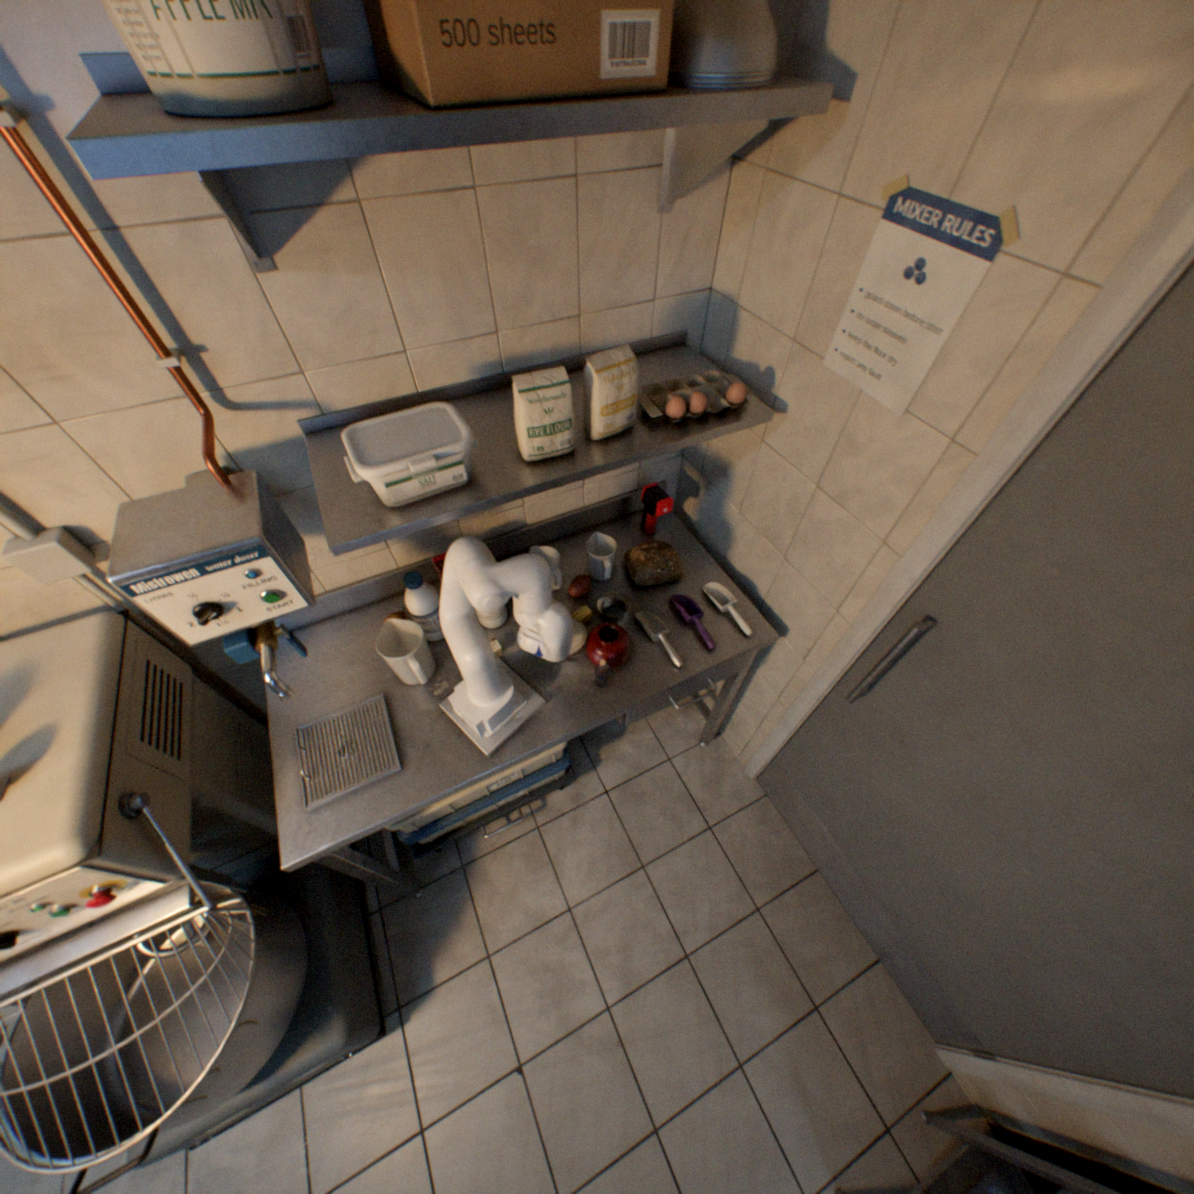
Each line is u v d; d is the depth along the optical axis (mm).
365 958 1513
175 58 498
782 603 1426
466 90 580
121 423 887
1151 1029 887
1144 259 561
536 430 913
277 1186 1332
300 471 1096
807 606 1330
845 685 1307
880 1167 1362
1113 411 641
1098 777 817
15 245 688
